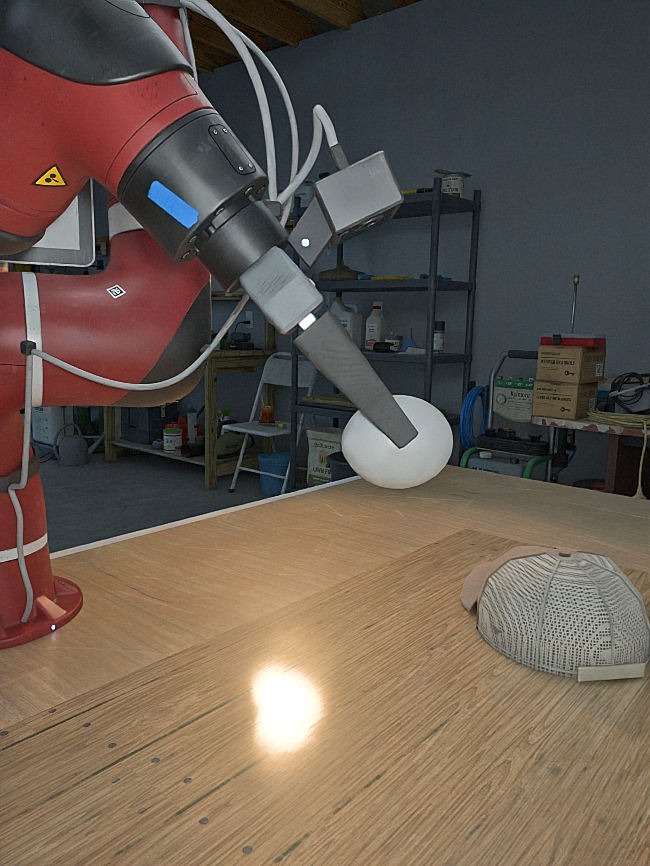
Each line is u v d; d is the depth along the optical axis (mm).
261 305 398
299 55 4342
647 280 3168
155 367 707
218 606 840
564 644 688
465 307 3774
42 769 537
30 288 663
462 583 929
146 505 4046
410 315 4009
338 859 454
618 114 3178
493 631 750
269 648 735
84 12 389
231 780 527
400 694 651
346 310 4058
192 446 4578
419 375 4012
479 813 499
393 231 4025
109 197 738
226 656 716
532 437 3114
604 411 2800
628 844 475
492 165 3591
